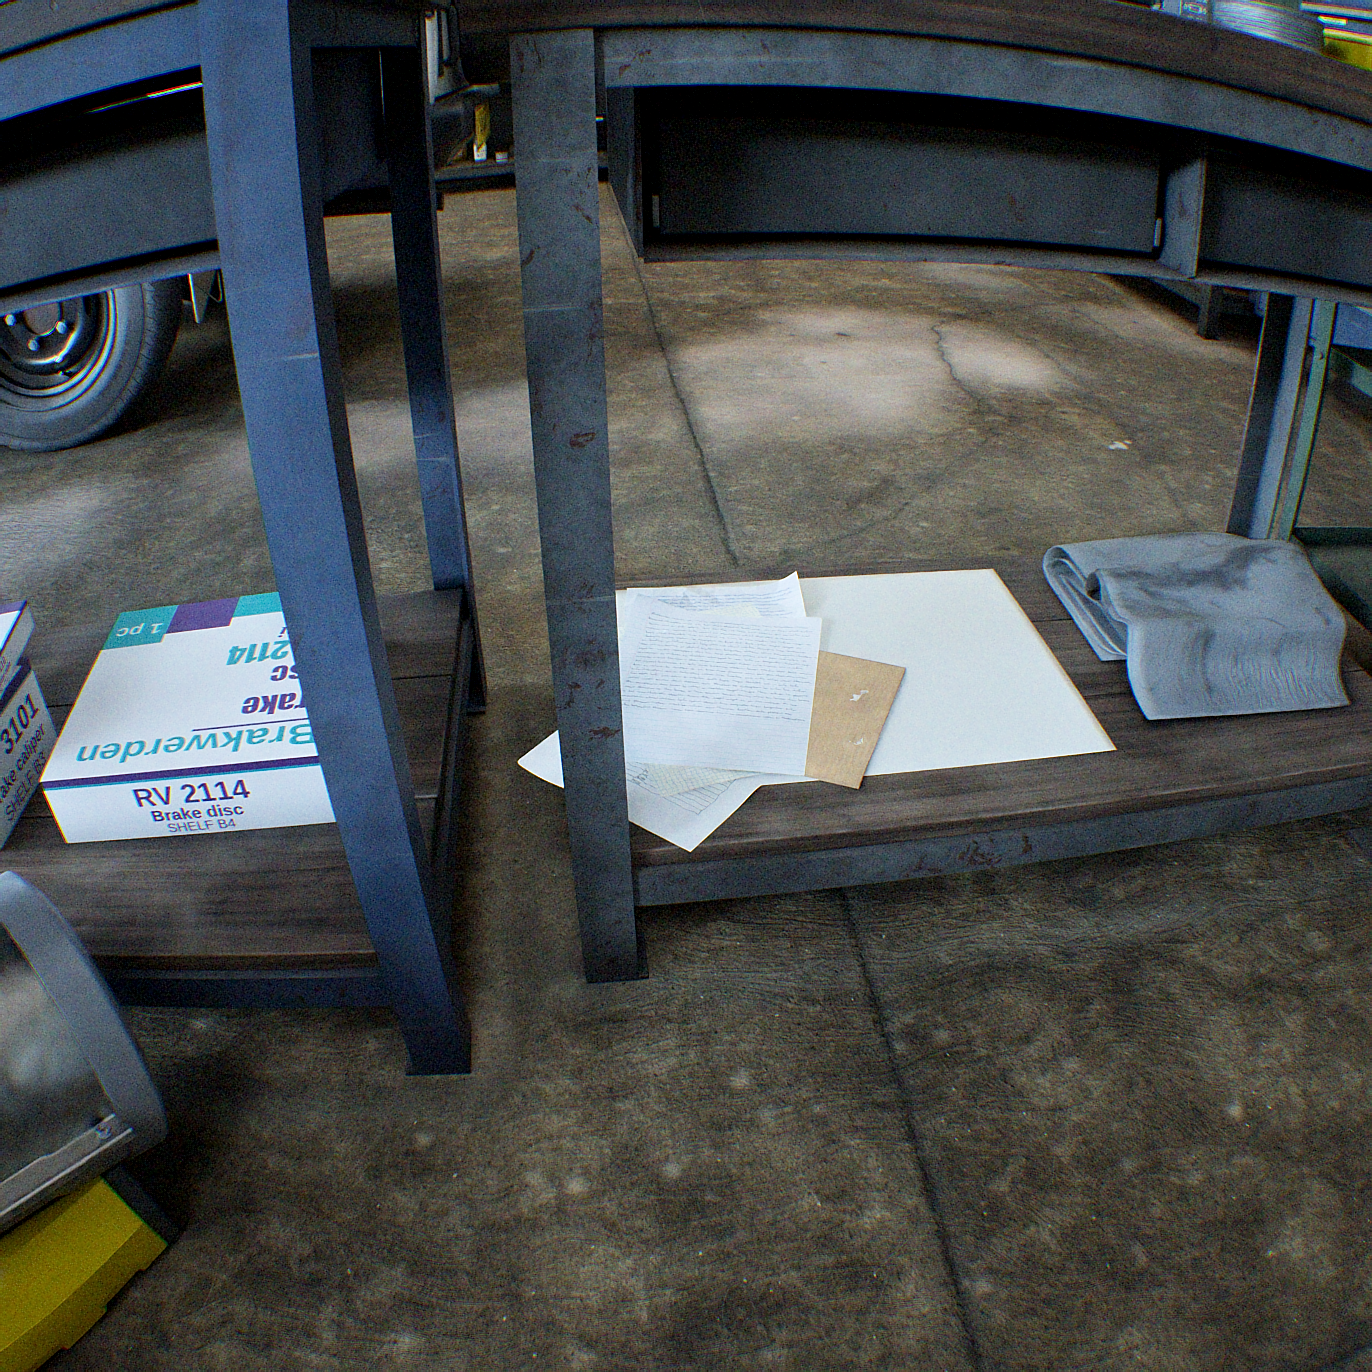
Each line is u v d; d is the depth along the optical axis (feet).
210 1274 2.340
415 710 3.605
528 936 3.448
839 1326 2.289
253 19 1.413
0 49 1.321
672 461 6.663
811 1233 2.529
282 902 2.845
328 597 2.065
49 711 3.623
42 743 3.302
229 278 1.676
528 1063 3.019
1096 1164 2.628
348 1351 2.199
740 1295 2.380
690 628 3.974
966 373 8.232
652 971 3.322
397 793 2.360
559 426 2.261
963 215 2.358
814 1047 3.055
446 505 4.120
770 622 4.012
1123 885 3.549
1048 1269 2.367
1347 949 3.181
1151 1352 2.104
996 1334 2.224
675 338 8.982
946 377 8.126
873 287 10.676
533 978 3.298
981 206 2.346
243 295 1.699
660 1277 2.430
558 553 2.435
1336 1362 1.935
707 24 1.793
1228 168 2.296
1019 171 2.297
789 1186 2.657
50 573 5.738
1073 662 3.789
